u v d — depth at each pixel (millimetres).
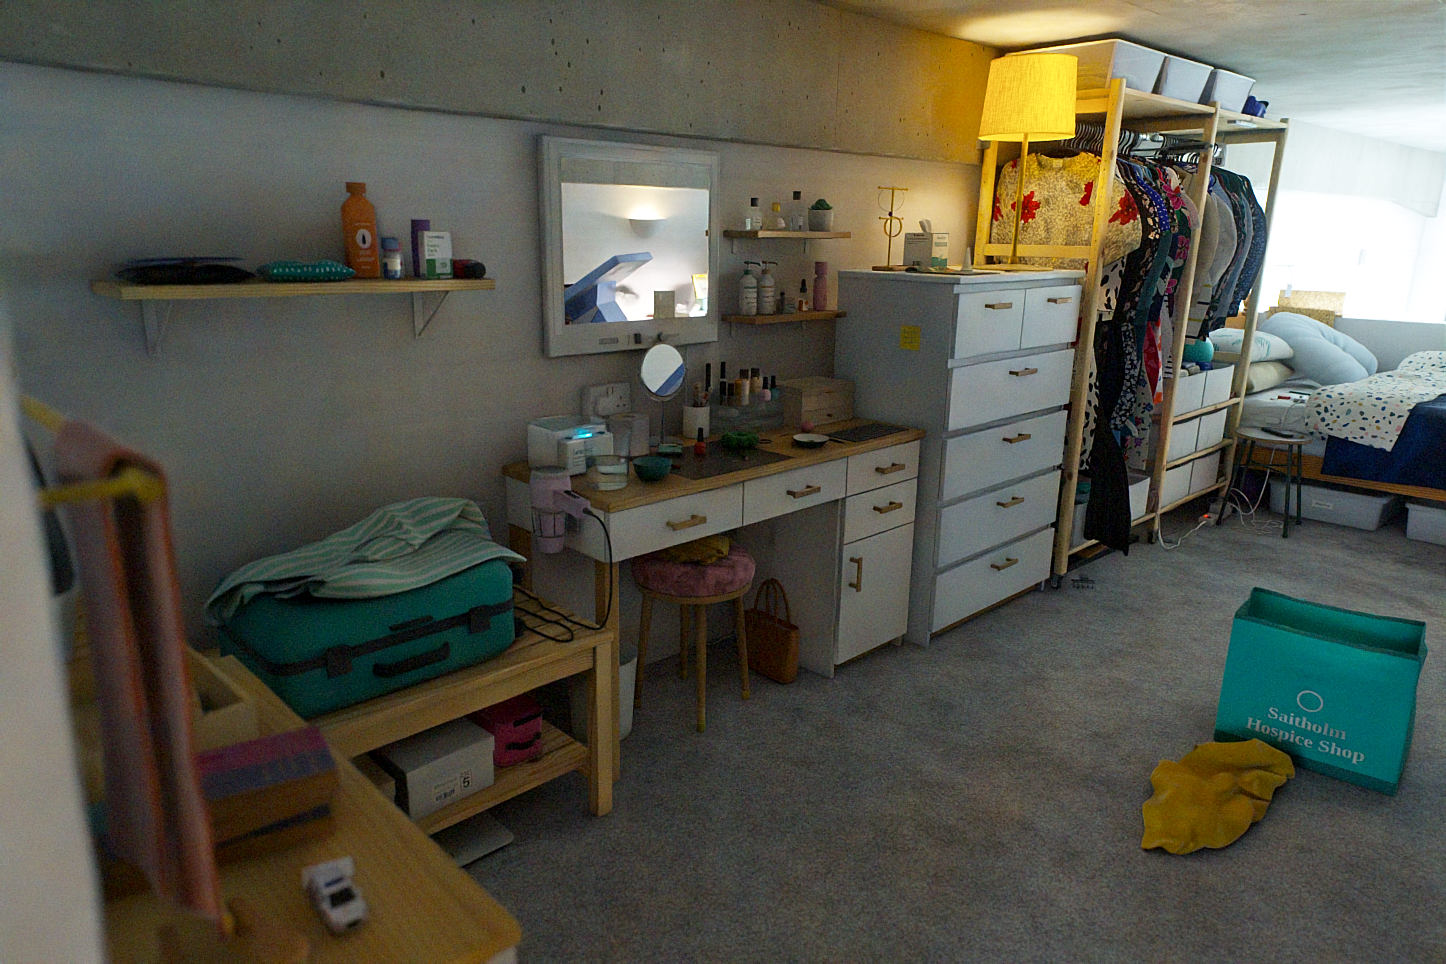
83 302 1843
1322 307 5872
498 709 2268
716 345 3012
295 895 1018
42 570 572
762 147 2986
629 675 2578
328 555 1943
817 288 3171
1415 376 4732
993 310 3081
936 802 2371
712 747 2596
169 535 711
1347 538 4498
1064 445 3795
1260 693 2588
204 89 1914
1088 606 3622
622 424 2611
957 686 2968
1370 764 2467
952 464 3091
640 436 2631
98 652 786
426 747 2095
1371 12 3042
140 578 811
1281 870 2161
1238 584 3883
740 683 2959
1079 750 2623
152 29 1779
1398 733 2420
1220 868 2160
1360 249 7683
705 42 2663
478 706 1994
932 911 1998
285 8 1922
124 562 816
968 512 3220
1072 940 1930
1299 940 1953
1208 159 3919
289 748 1164
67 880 614
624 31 2475
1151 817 2274
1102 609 3596
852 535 2901
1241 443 4878
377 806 1169
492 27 2226
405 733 1886
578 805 2331
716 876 2088
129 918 986
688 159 2744
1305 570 4061
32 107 1740
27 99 1733
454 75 2184
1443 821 2362
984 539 3332
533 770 2230
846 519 2864
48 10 1675
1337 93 4806
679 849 2175
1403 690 2394
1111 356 3696
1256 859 2195
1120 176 3478
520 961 1846
